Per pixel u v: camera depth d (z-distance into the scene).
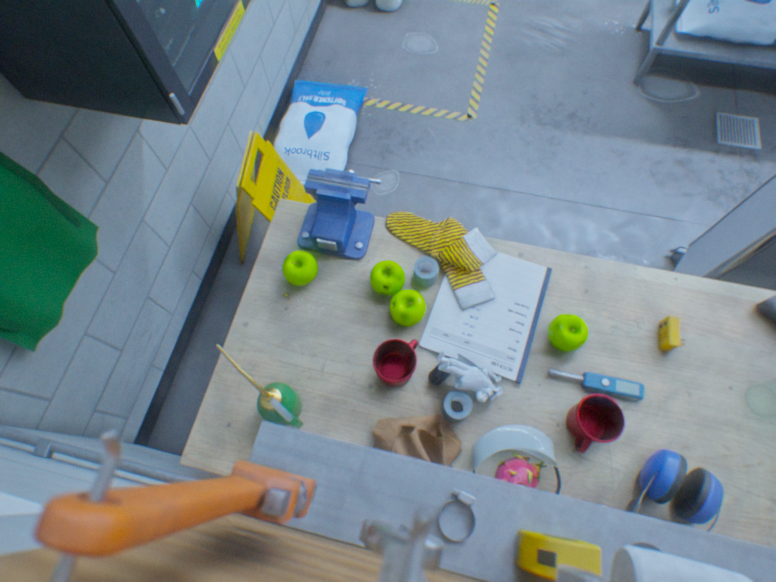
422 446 0.912
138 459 1.162
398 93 2.494
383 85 2.521
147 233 1.557
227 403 0.977
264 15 2.047
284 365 1.006
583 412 0.943
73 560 0.164
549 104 2.432
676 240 2.095
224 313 2.022
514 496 0.556
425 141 2.361
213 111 1.802
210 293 2.062
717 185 2.203
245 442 0.945
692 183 2.212
